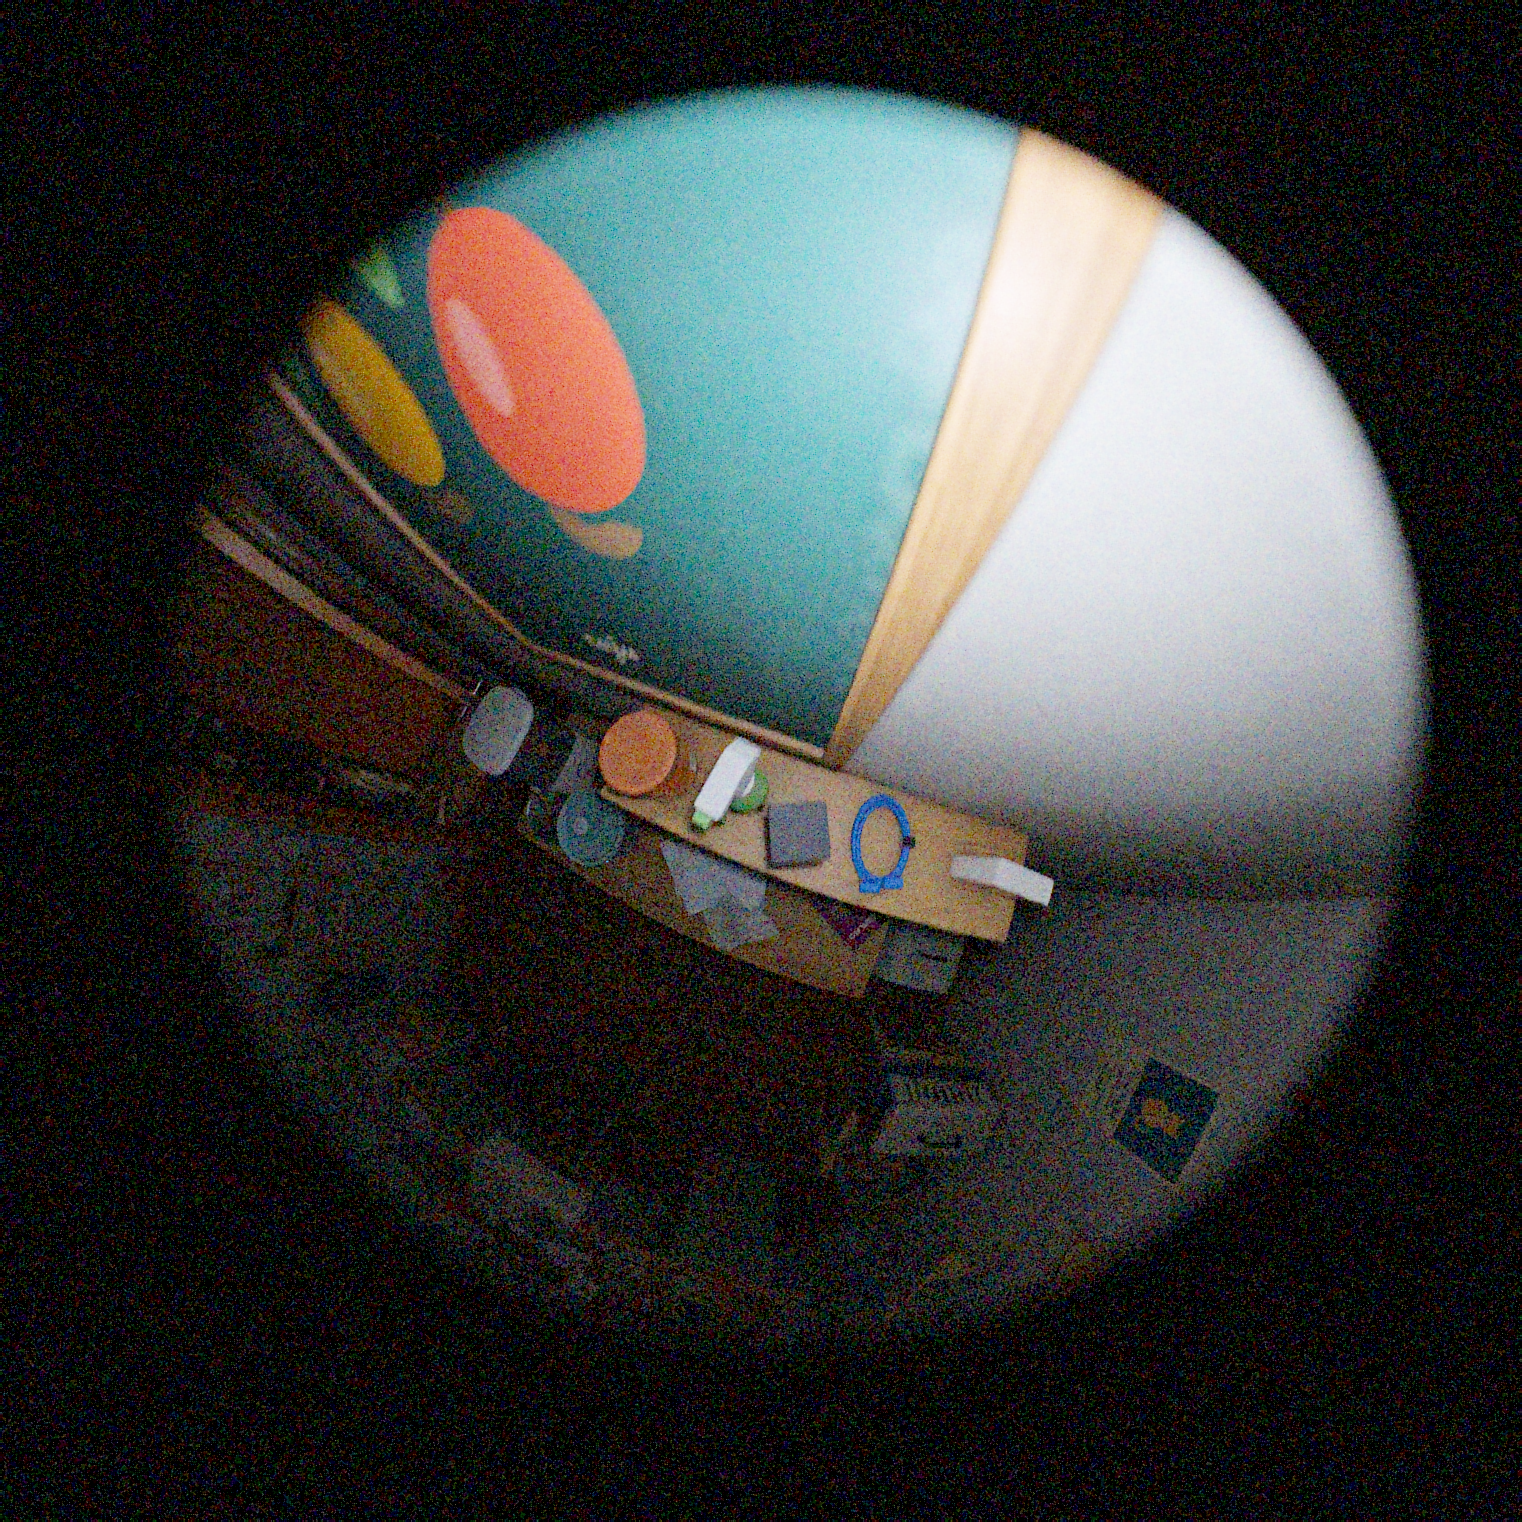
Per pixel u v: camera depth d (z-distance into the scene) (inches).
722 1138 36.09
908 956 38.81
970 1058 31.90
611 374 2.04
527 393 2.20
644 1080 40.76
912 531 2.77
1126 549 2.26
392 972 29.54
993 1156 16.97
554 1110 34.66
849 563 3.78
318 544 13.69
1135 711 4.13
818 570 4.08
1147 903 21.05
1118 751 5.31
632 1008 46.89
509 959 48.03
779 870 13.78
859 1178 22.21
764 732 11.86
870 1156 24.05
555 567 6.11
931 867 13.72
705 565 4.73
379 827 30.68
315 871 18.29
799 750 11.80
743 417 2.38
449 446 2.95
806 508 3.23
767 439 2.56
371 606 23.81
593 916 53.39
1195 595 2.07
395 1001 28.40
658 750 11.88
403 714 53.92
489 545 5.90
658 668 10.05
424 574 11.33
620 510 4.01
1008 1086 23.50
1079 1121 12.69
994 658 4.87
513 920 51.46
